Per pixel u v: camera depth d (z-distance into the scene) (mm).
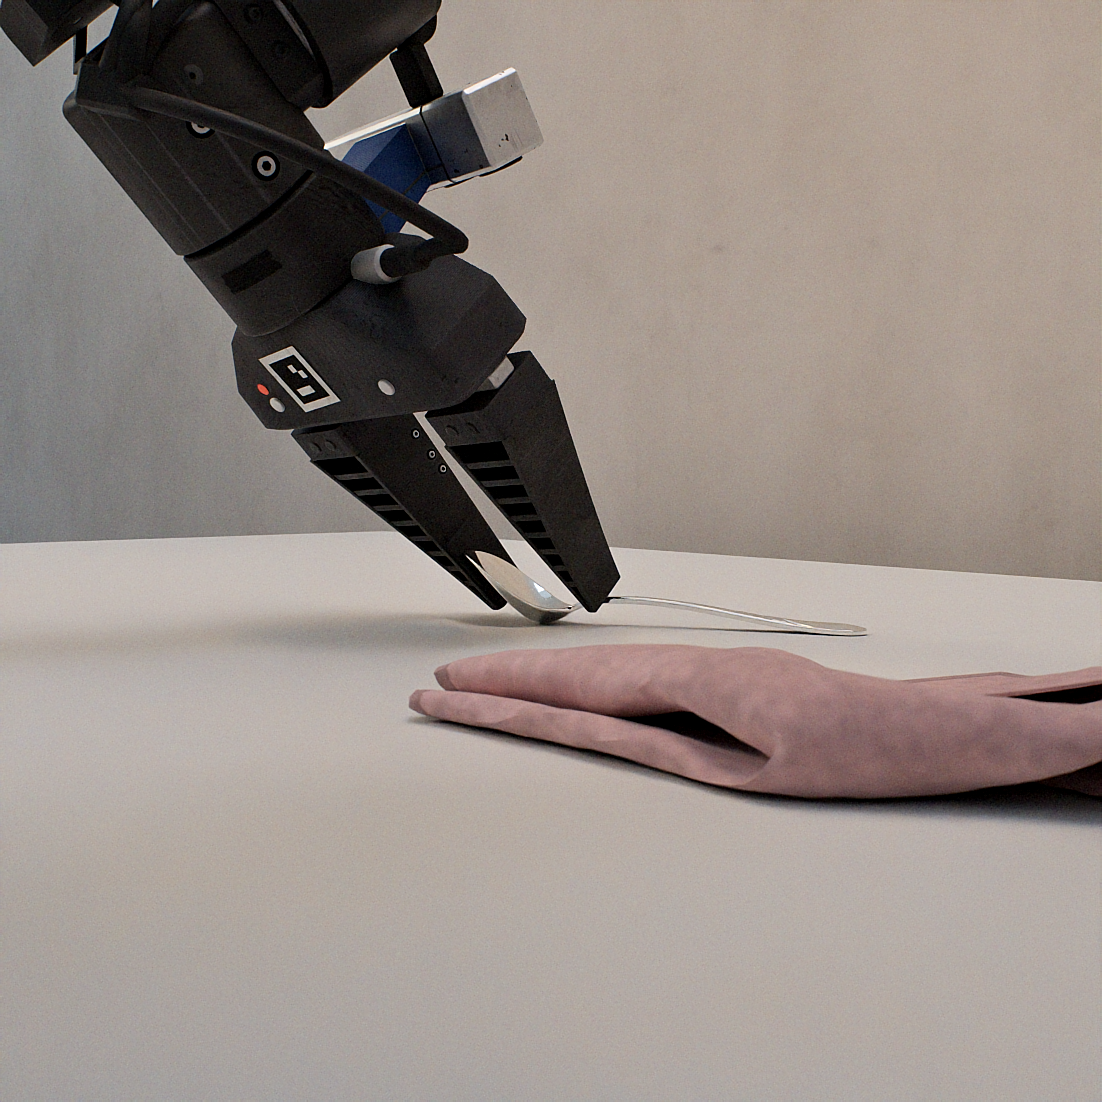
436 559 534
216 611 557
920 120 904
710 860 211
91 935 178
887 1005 155
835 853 215
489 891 196
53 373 2079
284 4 418
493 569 530
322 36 421
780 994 158
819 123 967
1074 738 233
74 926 181
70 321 2021
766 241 1008
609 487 1147
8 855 213
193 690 366
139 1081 136
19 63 2139
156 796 251
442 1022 150
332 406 469
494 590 538
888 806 245
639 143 1104
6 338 2228
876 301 936
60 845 219
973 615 548
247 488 1626
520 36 1213
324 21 420
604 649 300
